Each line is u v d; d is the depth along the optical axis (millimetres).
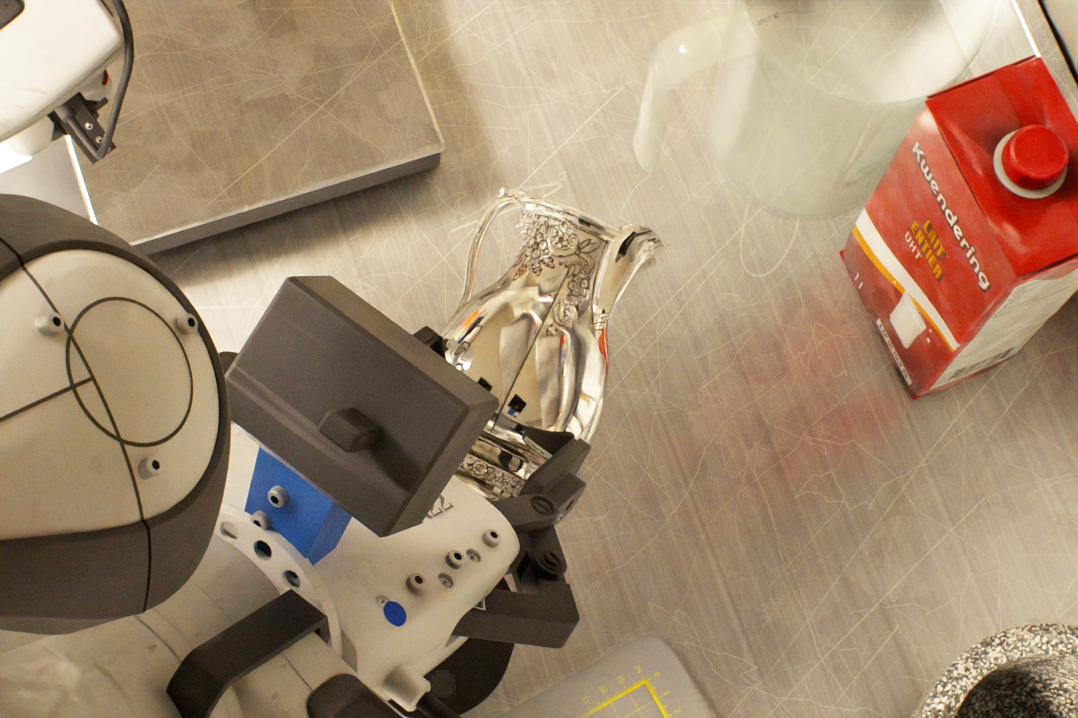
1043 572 1025
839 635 1009
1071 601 1021
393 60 1041
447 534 663
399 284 1049
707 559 1016
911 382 1037
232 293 1042
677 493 1025
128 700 533
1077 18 1009
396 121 1031
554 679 993
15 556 421
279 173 1018
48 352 433
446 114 1080
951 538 1027
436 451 572
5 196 466
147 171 1014
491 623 671
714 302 1057
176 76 1031
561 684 989
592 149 1079
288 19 1044
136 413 443
